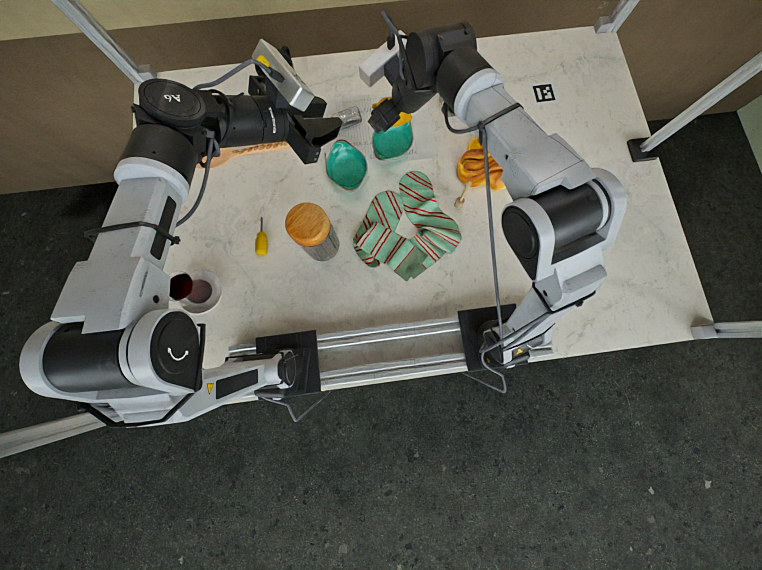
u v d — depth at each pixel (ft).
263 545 4.534
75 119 4.216
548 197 0.909
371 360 2.205
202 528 4.575
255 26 3.326
